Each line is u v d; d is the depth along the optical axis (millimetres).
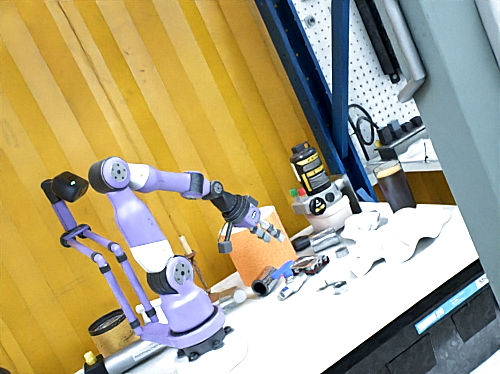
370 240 1404
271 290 1509
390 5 683
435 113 725
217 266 1857
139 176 1194
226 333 1262
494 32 692
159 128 1802
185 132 1834
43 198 1641
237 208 1365
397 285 1249
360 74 1927
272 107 1940
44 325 1680
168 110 1813
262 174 1905
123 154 1726
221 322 1231
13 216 1642
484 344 1403
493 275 780
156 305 1551
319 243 1589
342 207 1684
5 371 1359
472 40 691
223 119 1844
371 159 1946
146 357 1431
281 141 1962
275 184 1944
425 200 2147
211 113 1828
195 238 1813
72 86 1688
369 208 1760
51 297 1686
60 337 1697
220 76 1856
